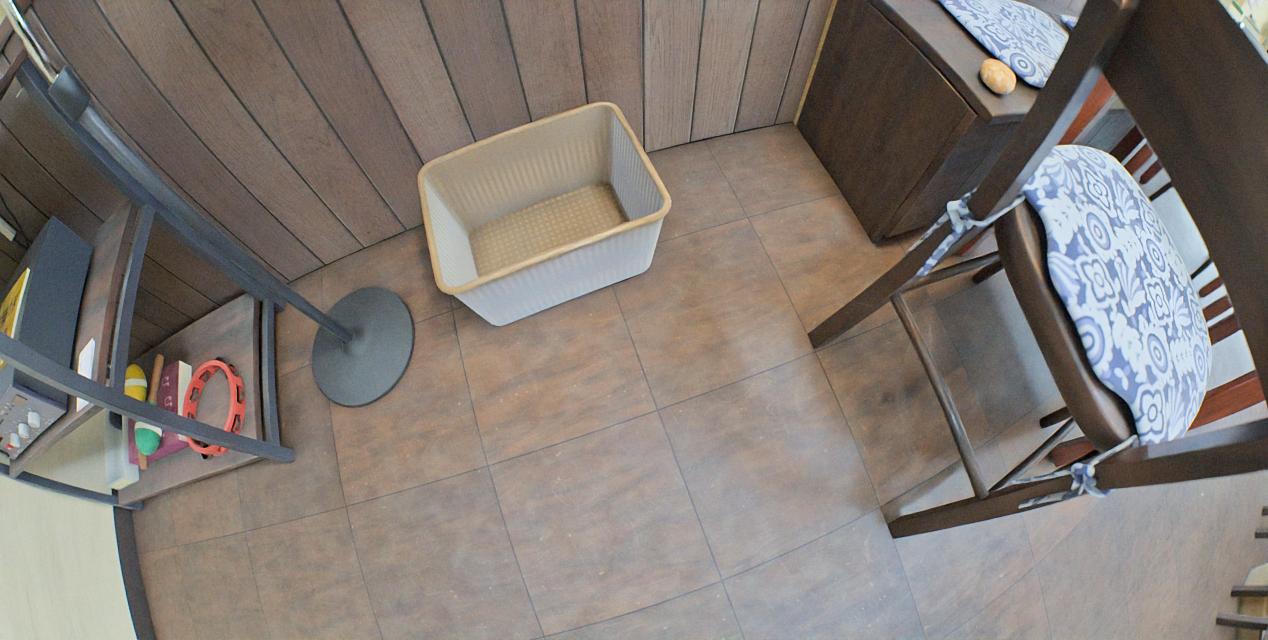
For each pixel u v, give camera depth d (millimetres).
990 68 485
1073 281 345
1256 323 118
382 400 785
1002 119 507
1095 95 420
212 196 571
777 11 703
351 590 657
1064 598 624
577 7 599
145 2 225
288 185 656
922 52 571
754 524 718
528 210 918
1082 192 382
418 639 635
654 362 816
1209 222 148
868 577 679
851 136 838
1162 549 620
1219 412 310
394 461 746
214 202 584
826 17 736
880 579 677
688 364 814
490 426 773
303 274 875
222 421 668
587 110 768
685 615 666
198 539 654
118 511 595
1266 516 540
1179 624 517
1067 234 360
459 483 737
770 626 656
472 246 888
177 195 342
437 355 817
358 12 457
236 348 723
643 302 855
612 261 771
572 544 706
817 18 735
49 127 210
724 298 859
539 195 903
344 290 866
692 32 709
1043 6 697
